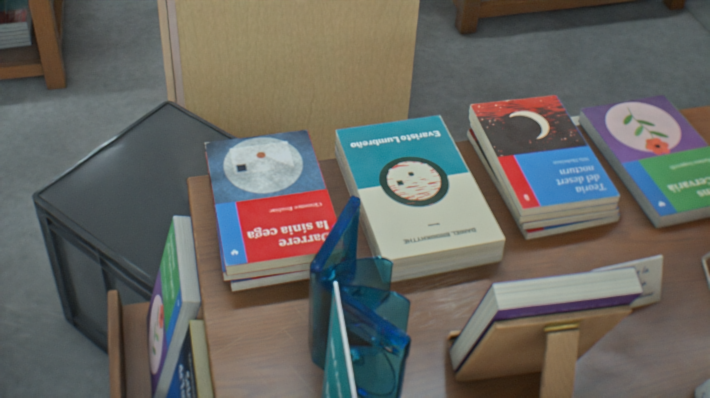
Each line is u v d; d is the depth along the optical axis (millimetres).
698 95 2648
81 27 2964
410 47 2162
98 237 1646
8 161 2412
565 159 1108
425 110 2598
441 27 2962
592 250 1046
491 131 1154
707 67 2767
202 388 925
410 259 992
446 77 2731
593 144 1206
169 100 2190
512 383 896
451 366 914
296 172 1093
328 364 792
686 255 1036
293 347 936
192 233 1108
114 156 1835
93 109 2602
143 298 1600
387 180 1090
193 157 1833
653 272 968
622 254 1040
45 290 2041
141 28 2959
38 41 2570
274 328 957
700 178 1114
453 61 2801
